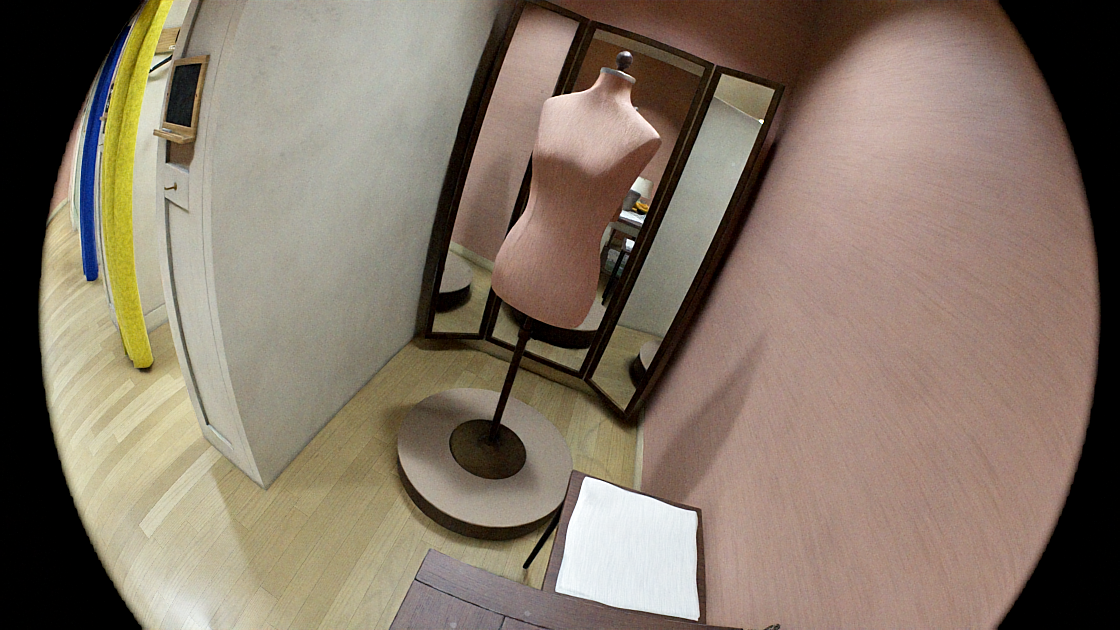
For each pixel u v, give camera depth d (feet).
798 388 2.865
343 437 4.908
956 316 1.387
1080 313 0.403
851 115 3.023
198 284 2.326
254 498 3.408
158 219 2.176
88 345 2.830
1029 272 0.845
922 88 1.818
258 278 2.815
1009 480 0.692
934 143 1.717
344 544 3.576
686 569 2.749
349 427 5.107
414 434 4.919
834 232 3.023
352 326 4.958
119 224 2.470
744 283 4.951
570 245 3.540
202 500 2.901
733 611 2.186
